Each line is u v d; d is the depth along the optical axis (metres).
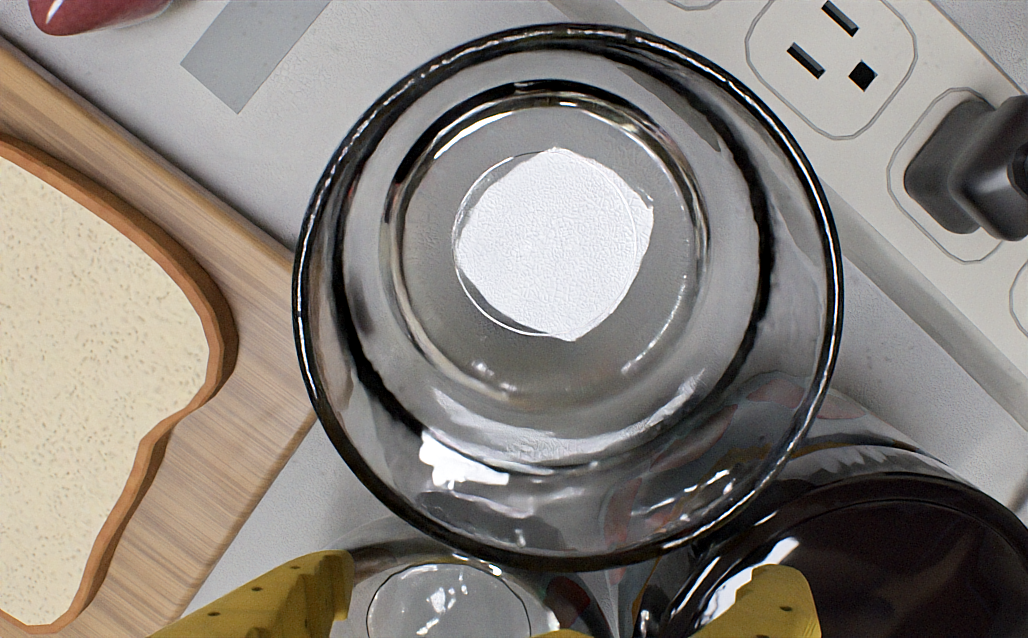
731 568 0.153
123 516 0.213
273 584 0.127
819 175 0.193
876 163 0.192
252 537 0.245
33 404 0.208
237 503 0.225
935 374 0.233
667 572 0.164
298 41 0.224
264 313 0.217
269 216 0.231
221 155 0.229
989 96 0.189
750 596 0.118
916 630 0.153
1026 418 0.217
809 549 0.151
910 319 0.231
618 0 0.188
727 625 0.109
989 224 0.166
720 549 0.153
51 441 0.210
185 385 0.207
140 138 0.229
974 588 0.152
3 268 0.203
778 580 0.124
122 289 0.203
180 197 0.213
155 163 0.214
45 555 0.215
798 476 0.158
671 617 0.155
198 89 0.226
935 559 0.151
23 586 0.216
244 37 0.223
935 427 0.235
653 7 0.188
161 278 0.203
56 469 0.211
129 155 0.212
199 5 0.223
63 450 0.210
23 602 0.217
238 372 0.219
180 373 0.206
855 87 0.189
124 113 0.228
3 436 0.210
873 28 0.187
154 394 0.207
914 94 0.189
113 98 0.227
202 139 0.228
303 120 0.227
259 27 0.223
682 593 0.154
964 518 0.150
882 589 0.152
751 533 0.152
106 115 0.221
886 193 0.193
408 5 0.222
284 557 0.246
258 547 0.245
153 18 0.224
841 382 0.234
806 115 0.191
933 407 0.235
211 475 0.224
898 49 0.188
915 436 0.236
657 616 0.158
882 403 0.235
